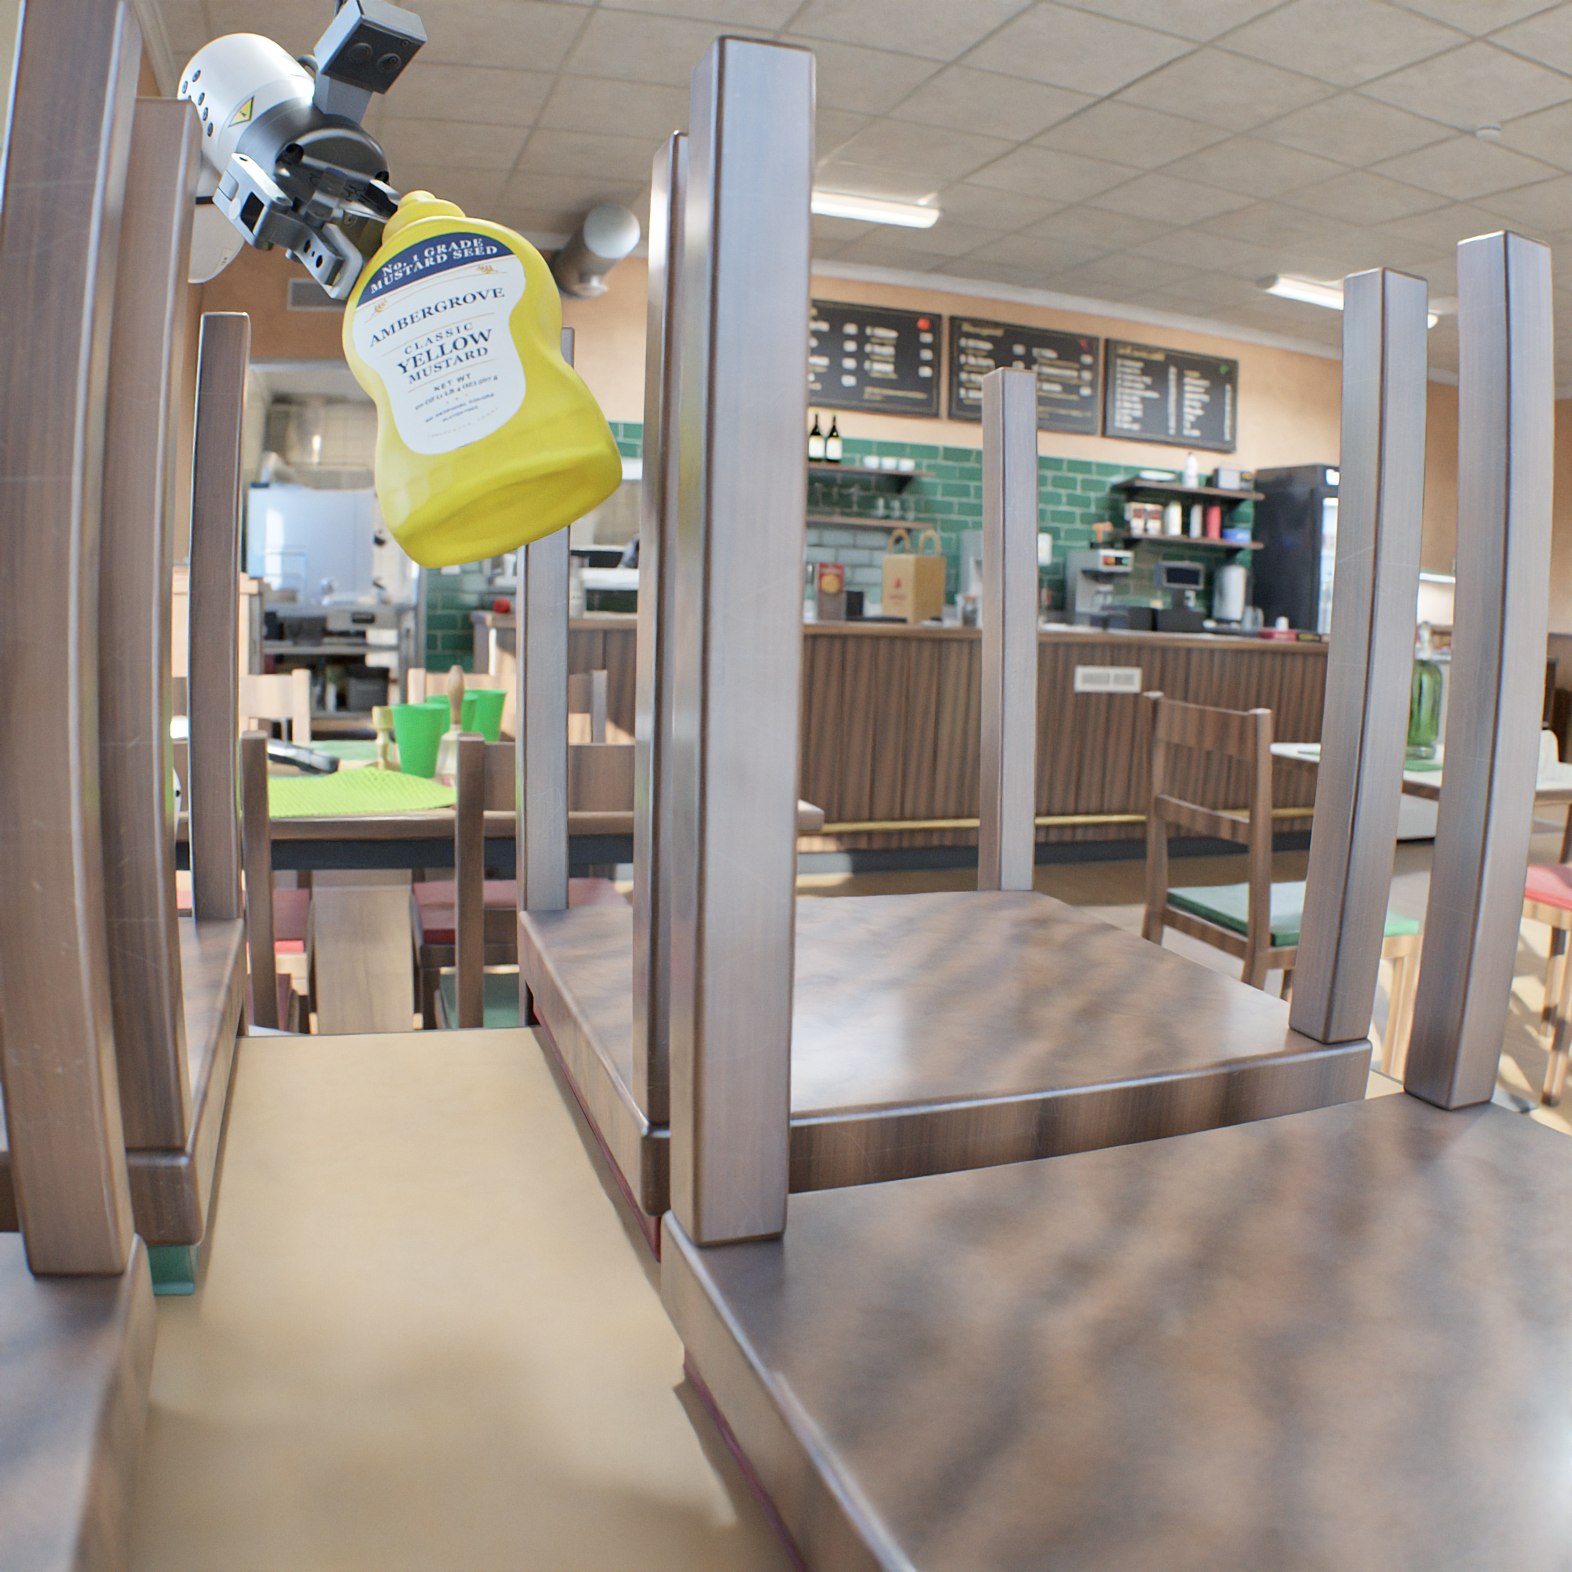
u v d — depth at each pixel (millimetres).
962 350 7189
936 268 6904
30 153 323
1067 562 7546
